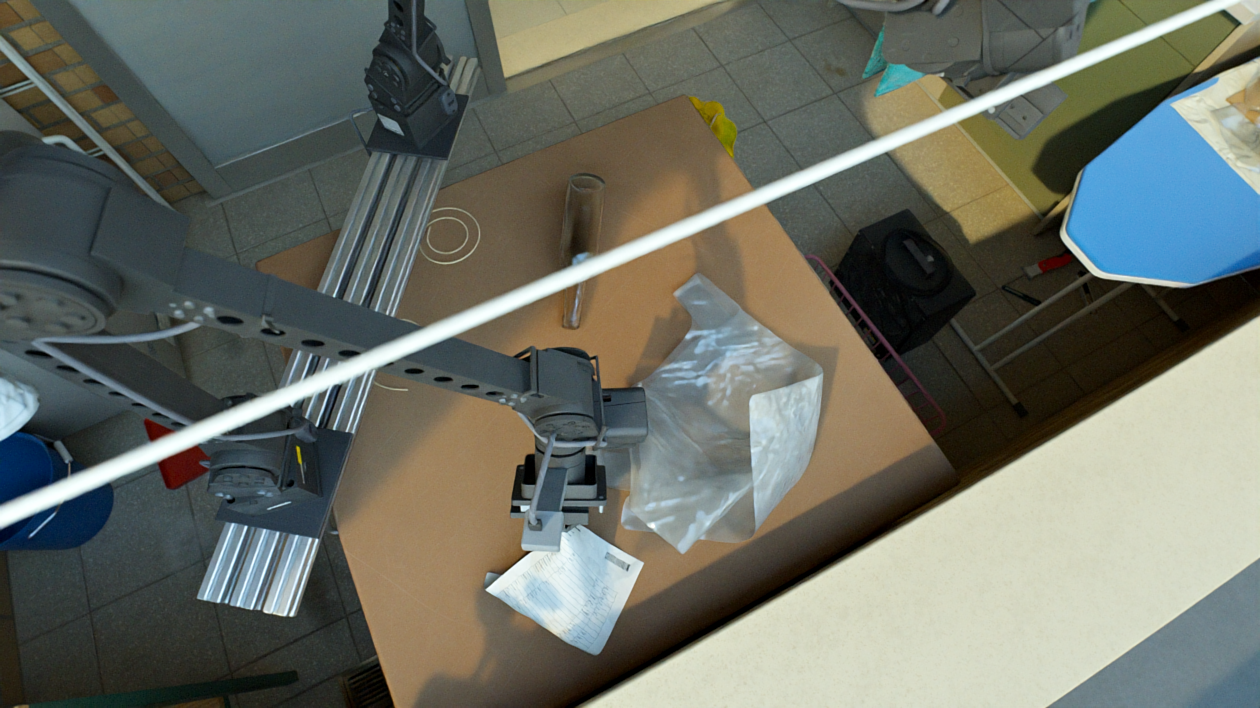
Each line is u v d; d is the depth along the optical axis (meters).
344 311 0.448
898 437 0.881
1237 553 0.703
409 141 1.037
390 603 0.796
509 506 0.844
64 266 0.312
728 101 2.282
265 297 0.406
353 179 2.144
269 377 1.858
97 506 1.644
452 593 0.801
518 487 0.725
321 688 1.534
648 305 0.963
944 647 0.666
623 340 0.940
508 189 1.049
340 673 1.542
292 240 2.048
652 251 1.001
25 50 1.543
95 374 0.434
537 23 2.441
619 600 0.795
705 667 0.660
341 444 0.840
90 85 1.684
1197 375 0.789
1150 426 0.763
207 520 1.694
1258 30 1.364
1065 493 0.731
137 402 0.514
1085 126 1.747
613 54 2.372
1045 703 0.645
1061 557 0.702
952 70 0.458
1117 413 0.769
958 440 1.782
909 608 0.682
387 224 0.986
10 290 0.305
